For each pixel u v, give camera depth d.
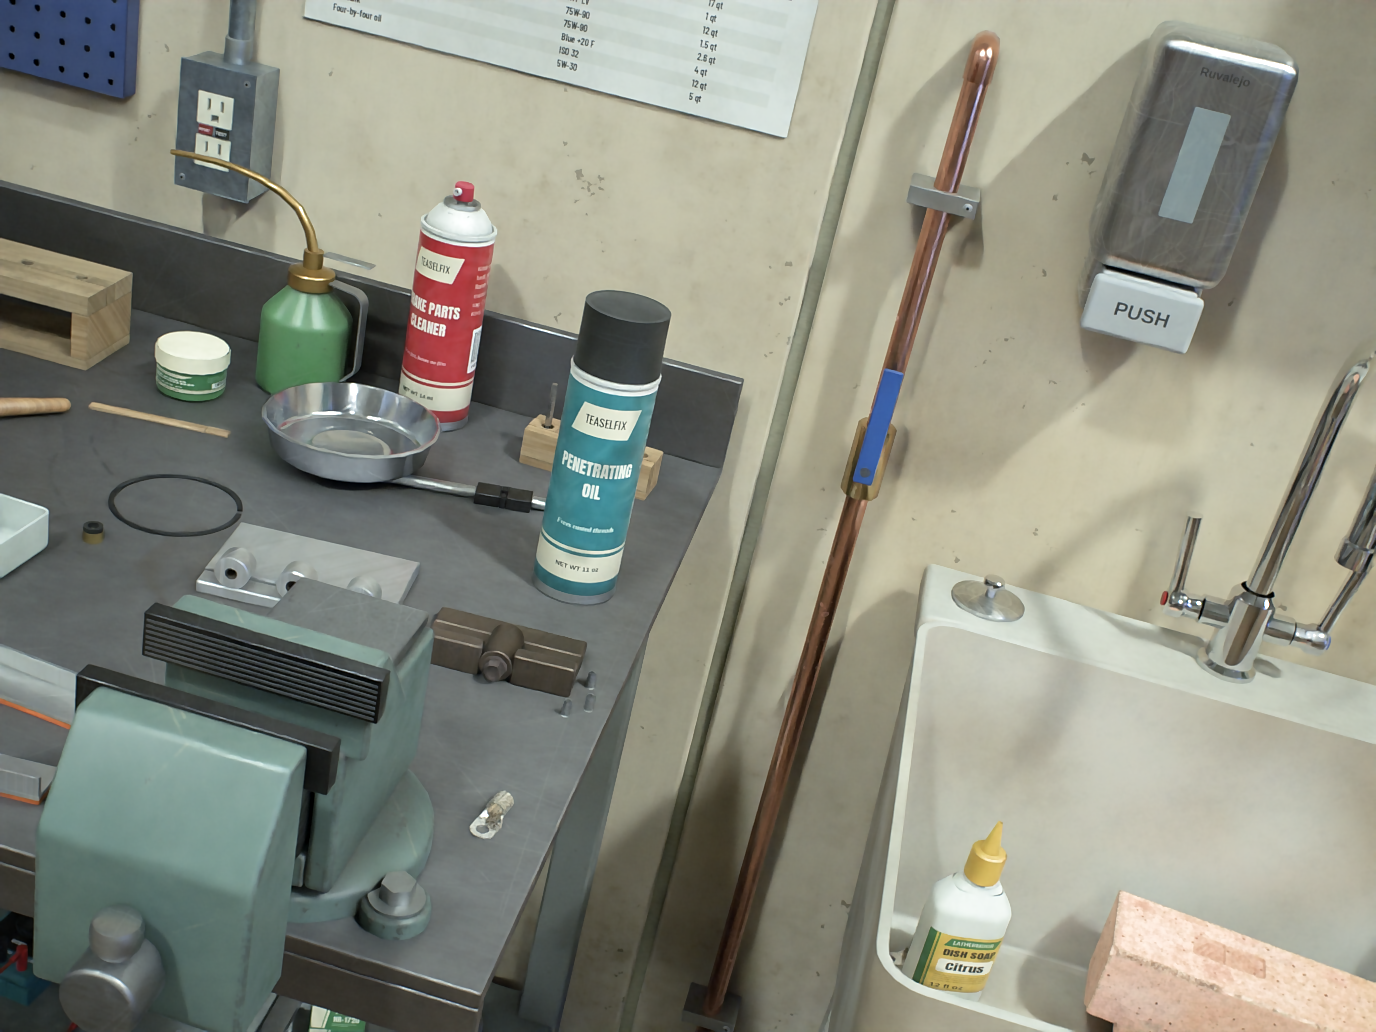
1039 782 1.433
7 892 0.874
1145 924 1.388
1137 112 1.235
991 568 1.513
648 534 1.342
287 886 0.737
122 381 1.397
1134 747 1.403
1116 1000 1.366
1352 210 1.314
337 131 1.462
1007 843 1.462
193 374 1.376
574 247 1.463
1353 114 1.283
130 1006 0.681
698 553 1.570
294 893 0.849
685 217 1.430
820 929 1.732
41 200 1.515
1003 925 1.376
